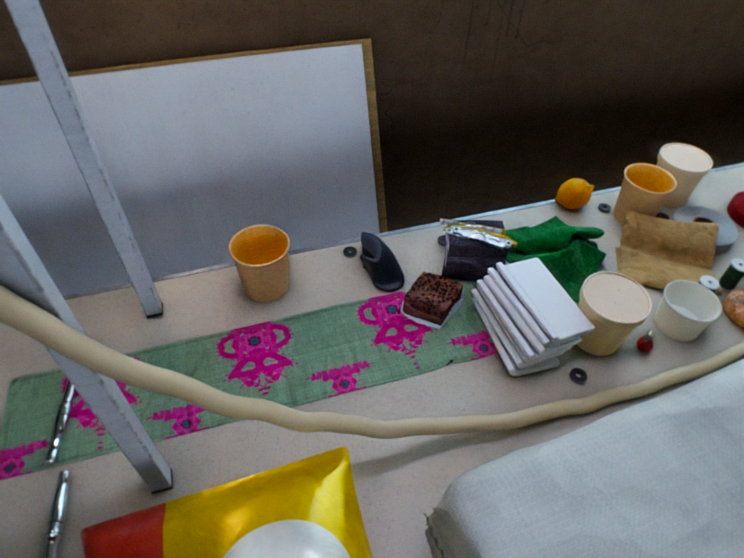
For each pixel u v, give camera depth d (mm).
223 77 1220
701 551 450
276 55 1235
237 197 1340
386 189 1681
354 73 1305
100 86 1152
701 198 1124
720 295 928
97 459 691
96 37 1123
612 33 1529
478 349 832
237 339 832
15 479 668
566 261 914
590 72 1604
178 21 1153
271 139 1308
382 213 1501
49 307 408
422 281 884
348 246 981
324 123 1332
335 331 848
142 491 664
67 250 1267
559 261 908
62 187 1209
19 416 728
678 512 474
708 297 854
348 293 907
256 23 1208
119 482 671
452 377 796
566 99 1650
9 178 1169
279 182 1357
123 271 1328
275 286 864
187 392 486
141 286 807
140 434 575
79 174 1210
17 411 733
